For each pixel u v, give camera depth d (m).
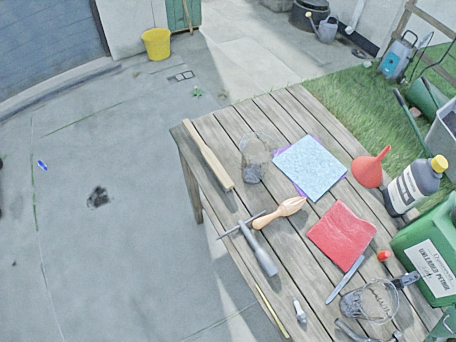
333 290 0.524
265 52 2.433
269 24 2.860
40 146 1.637
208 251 1.300
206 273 1.232
